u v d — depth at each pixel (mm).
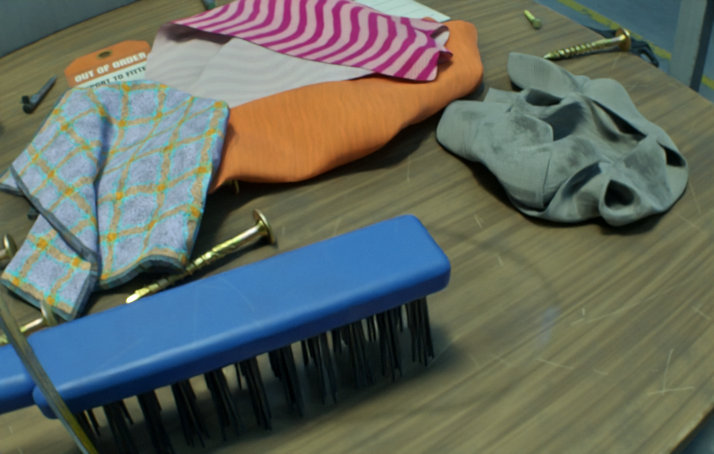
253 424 267
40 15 538
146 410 231
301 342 273
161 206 338
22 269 317
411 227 255
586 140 356
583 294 315
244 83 439
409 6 552
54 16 549
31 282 314
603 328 299
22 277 315
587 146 351
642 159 368
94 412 269
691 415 258
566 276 324
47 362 209
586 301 311
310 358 292
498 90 438
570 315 305
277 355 246
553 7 2521
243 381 283
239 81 440
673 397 267
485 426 264
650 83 464
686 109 438
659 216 355
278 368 276
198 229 326
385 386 280
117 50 516
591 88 423
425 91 401
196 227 324
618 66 481
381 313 254
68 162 358
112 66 495
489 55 489
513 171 351
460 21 484
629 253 334
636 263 328
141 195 347
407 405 273
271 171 367
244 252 341
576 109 393
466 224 353
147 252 309
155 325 222
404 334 301
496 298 315
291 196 373
